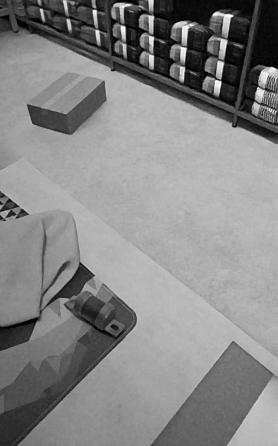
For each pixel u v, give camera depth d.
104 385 0.483
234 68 2.061
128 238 1.651
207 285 1.473
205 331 0.533
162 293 0.578
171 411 0.460
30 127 2.295
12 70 2.863
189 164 2.014
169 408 0.463
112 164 2.024
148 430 0.446
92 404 0.467
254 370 0.489
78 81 2.382
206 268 1.531
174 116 2.359
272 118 2.033
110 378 0.489
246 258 1.564
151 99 2.515
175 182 1.911
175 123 2.302
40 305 0.547
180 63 2.318
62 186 1.903
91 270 0.611
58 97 2.242
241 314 1.383
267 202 1.798
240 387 0.473
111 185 1.902
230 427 0.442
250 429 0.440
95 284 0.587
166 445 0.429
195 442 0.432
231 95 2.184
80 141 2.181
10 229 0.670
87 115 2.337
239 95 2.100
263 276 1.499
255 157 2.049
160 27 2.275
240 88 2.068
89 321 0.543
